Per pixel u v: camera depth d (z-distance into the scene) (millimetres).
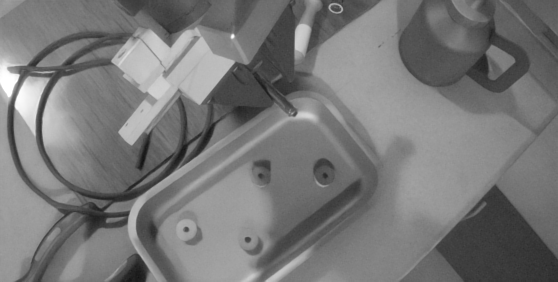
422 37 459
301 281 451
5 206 473
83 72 512
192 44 298
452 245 1120
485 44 436
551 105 503
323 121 487
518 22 557
